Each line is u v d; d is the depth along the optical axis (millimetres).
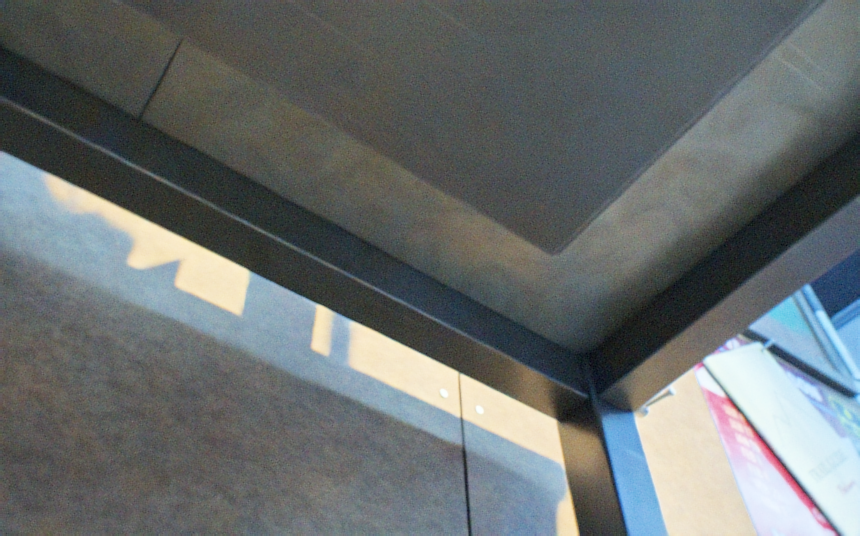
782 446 1111
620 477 615
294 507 573
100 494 495
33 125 506
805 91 551
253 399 616
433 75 399
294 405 637
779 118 564
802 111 560
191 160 564
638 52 392
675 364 649
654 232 626
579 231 468
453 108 410
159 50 528
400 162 431
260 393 624
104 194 540
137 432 538
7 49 528
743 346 1309
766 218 605
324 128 565
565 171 435
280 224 577
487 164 432
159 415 557
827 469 1149
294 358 672
